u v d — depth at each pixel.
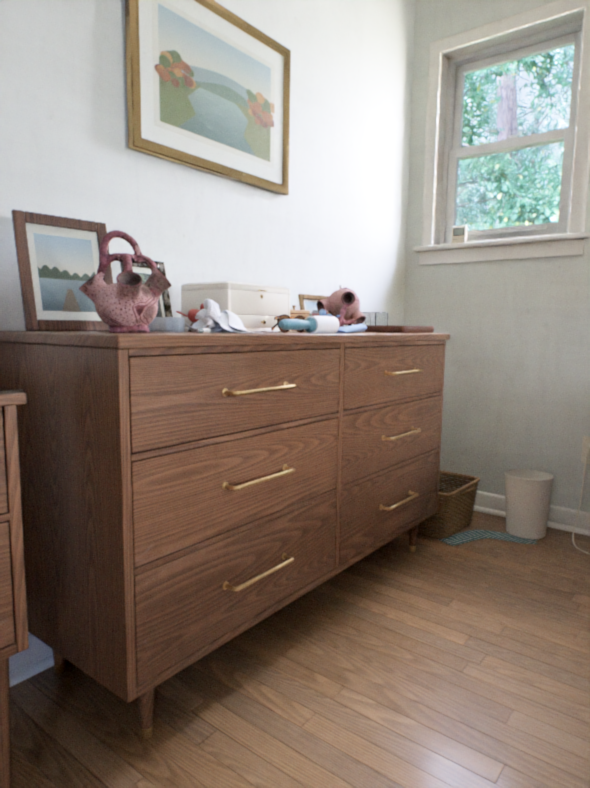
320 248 2.118
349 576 1.857
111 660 1.030
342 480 1.527
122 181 1.417
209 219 1.661
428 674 1.337
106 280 1.263
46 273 1.177
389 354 1.677
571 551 2.092
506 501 2.259
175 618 1.081
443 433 2.637
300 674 1.331
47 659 1.348
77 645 1.104
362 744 1.110
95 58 1.330
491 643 1.473
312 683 1.298
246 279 1.811
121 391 0.938
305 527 1.406
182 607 1.093
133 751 1.084
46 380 1.084
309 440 1.386
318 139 2.048
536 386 2.356
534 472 2.313
